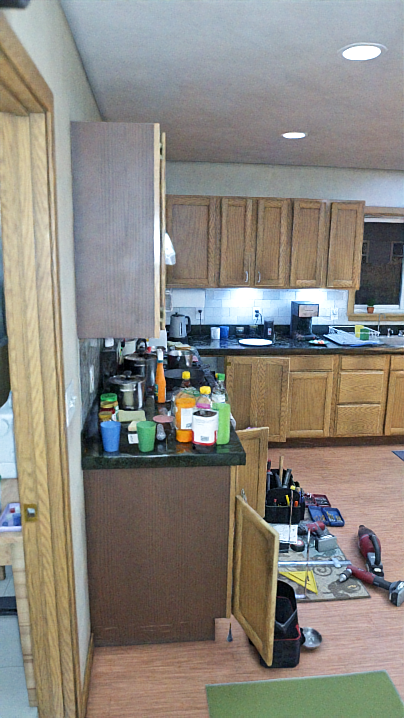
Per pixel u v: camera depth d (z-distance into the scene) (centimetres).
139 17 162.2
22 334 141.1
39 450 147.7
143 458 198.8
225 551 216.4
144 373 283.4
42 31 125.7
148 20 164.4
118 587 214.8
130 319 190.6
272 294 472.6
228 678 205.0
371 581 261.7
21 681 200.9
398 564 282.7
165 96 249.8
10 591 254.9
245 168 445.8
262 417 423.4
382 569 272.2
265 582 194.2
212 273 430.4
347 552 293.9
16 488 204.5
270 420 424.2
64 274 160.8
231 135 335.4
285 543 295.8
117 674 205.9
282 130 318.1
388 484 381.0
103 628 218.4
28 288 137.4
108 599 215.5
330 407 435.8
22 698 193.1
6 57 93.7
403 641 225.5
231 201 419.1
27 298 138.0
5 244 135.4
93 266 184.9
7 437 209.0
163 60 200.7
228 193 448.9
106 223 182.1
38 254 136.9
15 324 140.3
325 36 174.3
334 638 227.4
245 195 450.9
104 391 273.4
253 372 415.4
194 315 469.1
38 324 140.0
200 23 166.2
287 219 429.3
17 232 135.1
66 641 164.1
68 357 167.9
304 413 435.2
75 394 183.1
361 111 269.3
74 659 168.1
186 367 326.9
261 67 206.8
